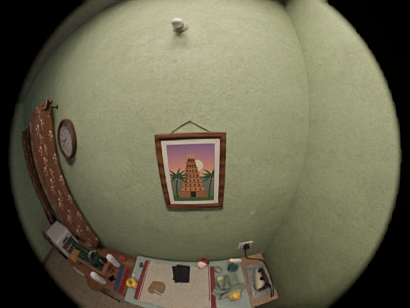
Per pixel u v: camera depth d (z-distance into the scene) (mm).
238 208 581
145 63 352
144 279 504
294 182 560
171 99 411
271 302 357
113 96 381
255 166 511
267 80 397
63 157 436
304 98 418
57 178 375
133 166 483
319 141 398
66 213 423
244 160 499
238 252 750
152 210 562
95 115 395
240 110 435
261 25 294
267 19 272
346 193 223
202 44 342
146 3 201
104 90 365
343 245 145
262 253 812
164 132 447
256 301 333
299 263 360
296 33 284
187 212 571
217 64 375
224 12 272
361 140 158
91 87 346
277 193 571
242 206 578
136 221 591
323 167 375
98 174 487
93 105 378
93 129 414
